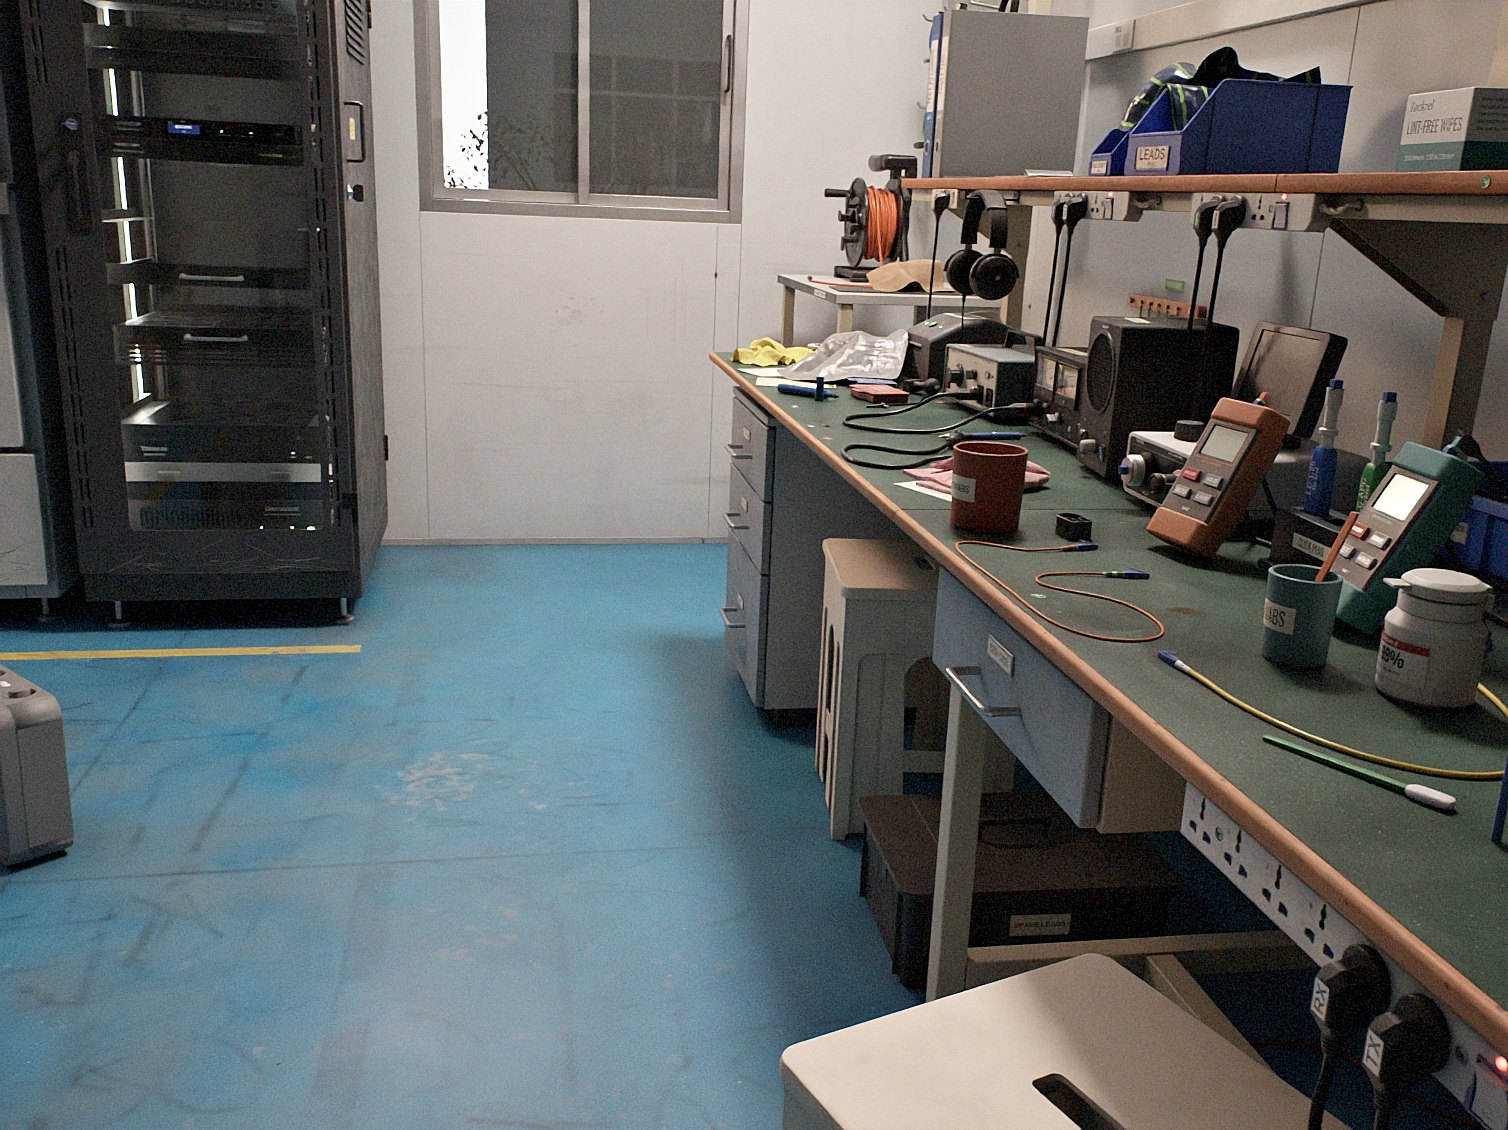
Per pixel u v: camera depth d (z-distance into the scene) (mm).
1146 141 1869
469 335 3821
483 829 2239
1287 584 1040
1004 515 1434
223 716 2661
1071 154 2766
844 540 2413
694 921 1985
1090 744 1122
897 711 2197
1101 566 1324
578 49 3700
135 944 1876
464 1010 1753
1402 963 667
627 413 3960
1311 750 882
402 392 3831
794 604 2636
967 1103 925
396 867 2106
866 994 1822
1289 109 1807
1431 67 1806
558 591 3561
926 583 2164
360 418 3201
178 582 3107
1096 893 1836
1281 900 795
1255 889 823
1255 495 1476
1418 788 823
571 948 1902
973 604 1396
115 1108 1553
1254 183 1548
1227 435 1366
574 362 3893
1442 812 808
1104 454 1716
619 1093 1605
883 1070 955
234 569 3092
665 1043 1701
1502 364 1679
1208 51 2369
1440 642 960
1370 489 1215
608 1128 1546
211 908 1972
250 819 2244
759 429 2607
